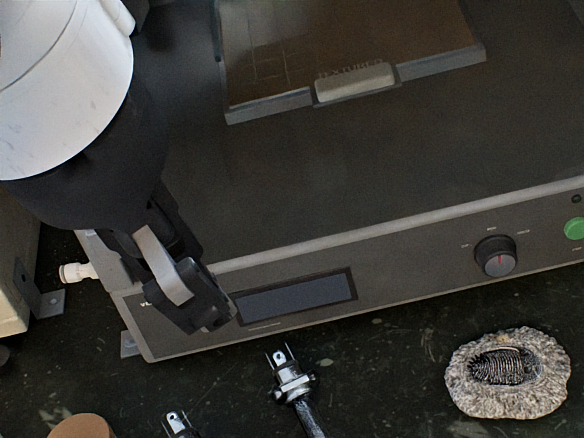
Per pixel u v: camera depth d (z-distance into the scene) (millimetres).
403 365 742
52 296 869
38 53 323
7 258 830
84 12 338
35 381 813
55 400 793
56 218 404
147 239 424
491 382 691
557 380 685
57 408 787
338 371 751
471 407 686
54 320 860
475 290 779
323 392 740
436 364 736
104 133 375
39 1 318
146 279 459
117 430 757
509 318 752
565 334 729
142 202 410
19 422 785
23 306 840
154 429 750
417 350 749
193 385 773
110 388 790
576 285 761
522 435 676
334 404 730
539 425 679
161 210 449
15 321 827
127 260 451
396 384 731
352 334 775
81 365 815
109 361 811
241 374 770
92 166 382
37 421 781
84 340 835
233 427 735
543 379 685
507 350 707
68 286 888
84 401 786
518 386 686
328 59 763
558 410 684
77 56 337
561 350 706
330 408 728
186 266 414
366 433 705
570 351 718
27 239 891
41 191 383
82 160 385
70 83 339
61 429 718
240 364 778
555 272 775
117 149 383
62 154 357
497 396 685
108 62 354
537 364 691
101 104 356
